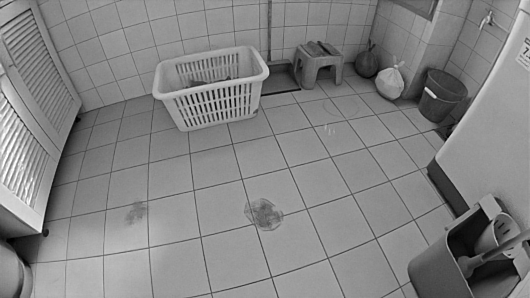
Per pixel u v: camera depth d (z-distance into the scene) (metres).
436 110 1.114
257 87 0.997
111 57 1.029
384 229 0.777
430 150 1.039
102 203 0.807
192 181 0.902
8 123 0.508
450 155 0.775
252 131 1.088
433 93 1.073
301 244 0.747
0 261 0.386
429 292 0.545
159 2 0.922
